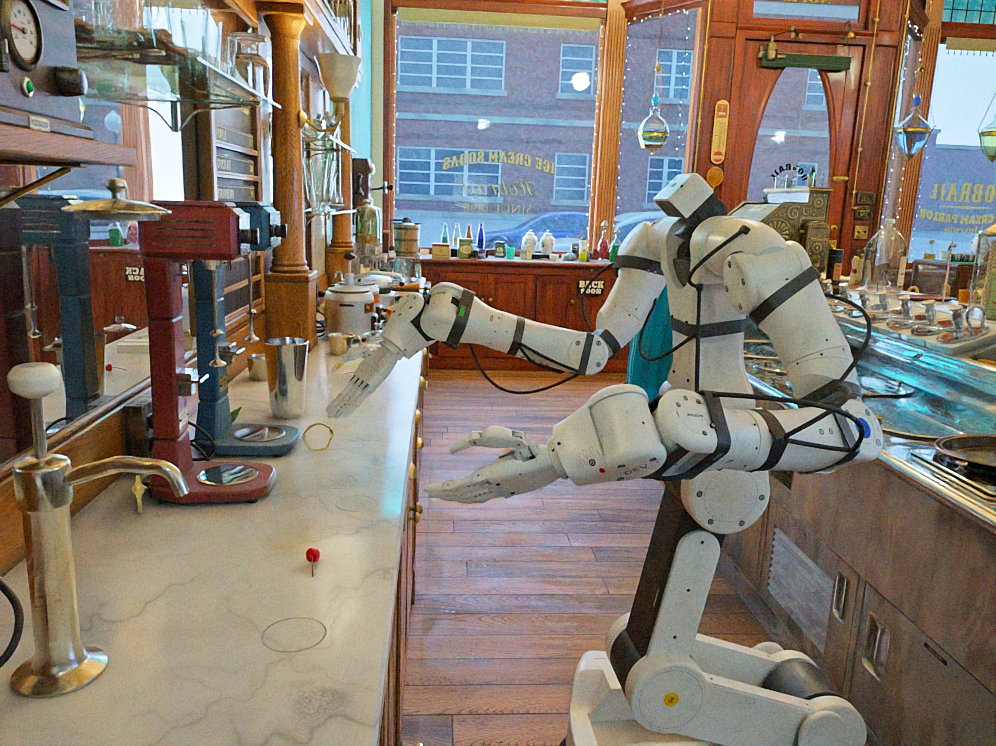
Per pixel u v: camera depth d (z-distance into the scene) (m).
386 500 1.295
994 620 1.563
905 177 6.988
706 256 1.177
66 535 0.769
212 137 1.781
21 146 0.662
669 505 1.492
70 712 0.743
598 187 6.822
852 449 1.001
